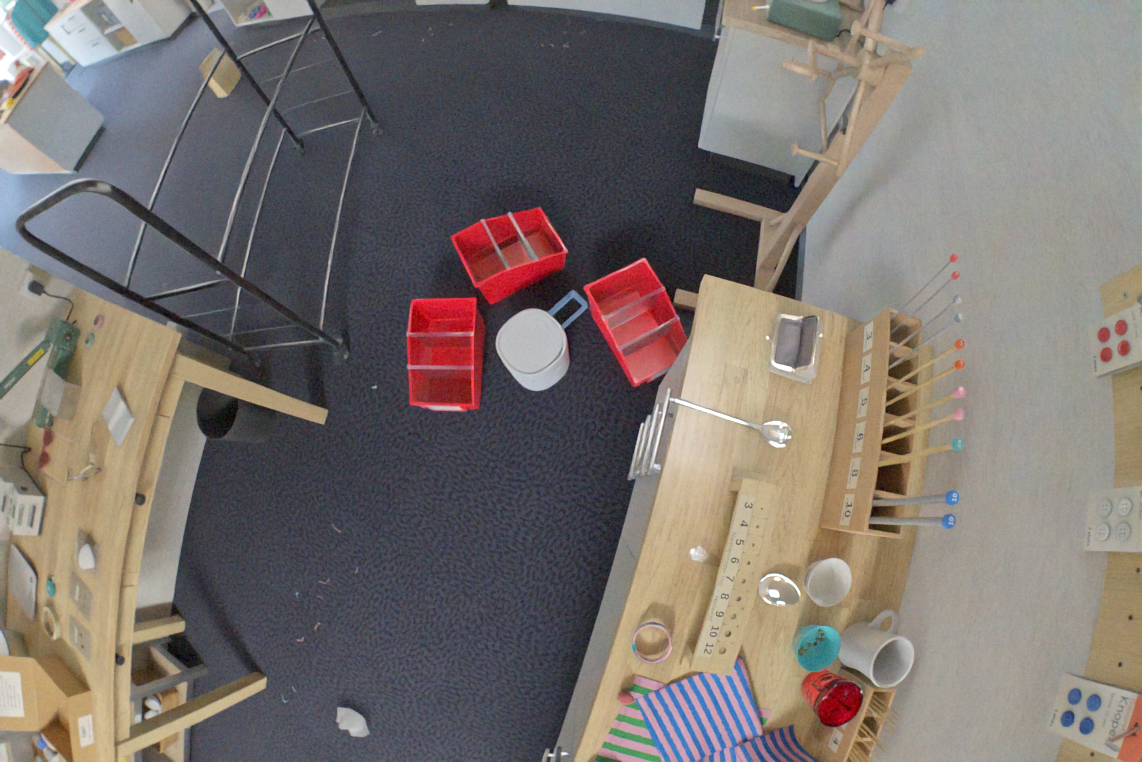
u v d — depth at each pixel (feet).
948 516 1.179
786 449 2.396
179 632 4.692
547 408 5.497
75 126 7.006
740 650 2.108
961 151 2.331
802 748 1.831
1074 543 1.074
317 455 5.419
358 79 7.301
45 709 1.650
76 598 2.138
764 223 5.938
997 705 1.105
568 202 6.250
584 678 3.766
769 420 2.443
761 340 2.567
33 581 2.109
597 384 5.554
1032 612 1.162
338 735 4.369
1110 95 0.979
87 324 2.840
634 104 6.749
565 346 4.928
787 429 2.395
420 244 6.166
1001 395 1.781
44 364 2.749
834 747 1.698
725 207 6.034
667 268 5.929
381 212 6.356
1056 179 1.436
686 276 5.891
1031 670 1.028
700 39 7.242
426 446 5.419
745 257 5.944
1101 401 1.105
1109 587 0.787
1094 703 0.590
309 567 5.023
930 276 2.680
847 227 4.369
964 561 1.722
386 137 6.784
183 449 5.060
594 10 7.111
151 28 8.220
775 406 2.462
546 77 6.996
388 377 5.667
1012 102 1.735
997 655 1.248
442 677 4.641
